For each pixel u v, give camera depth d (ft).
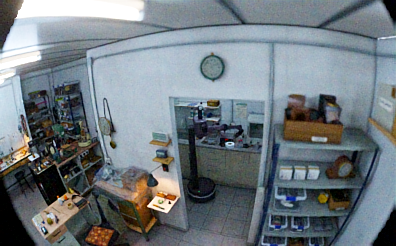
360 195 3.613
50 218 5.032
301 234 4.727
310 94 4.691
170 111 6.455
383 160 3.049
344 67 4.072
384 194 2.623
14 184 8.750
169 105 6.362
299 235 4.710
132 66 6.402
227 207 10.022
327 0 1.852
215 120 11.746
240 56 5.078
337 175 4.055
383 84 2.441
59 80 12.930
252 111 11.687
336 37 3.909
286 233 4.933
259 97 5.249
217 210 9.841
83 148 10.371
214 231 8.343
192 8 3.016
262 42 4.743
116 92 7.040
